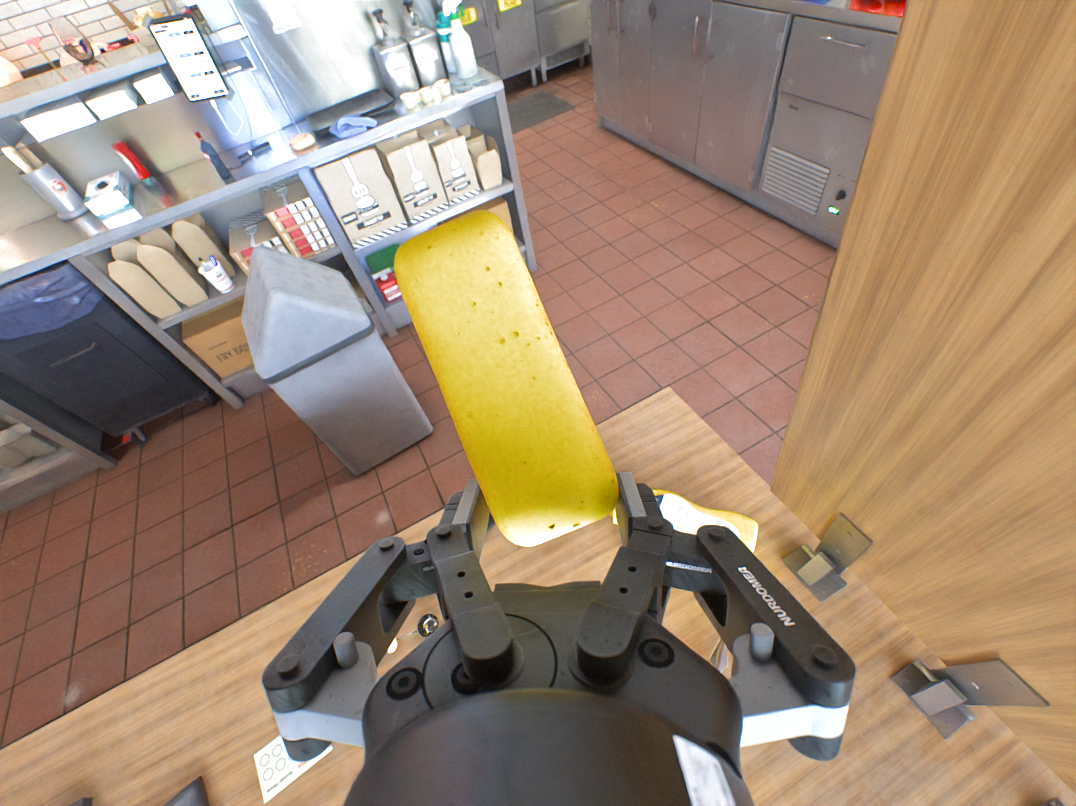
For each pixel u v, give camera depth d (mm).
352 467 1837
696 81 2429
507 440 170
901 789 445
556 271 2503
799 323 1996
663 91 2669
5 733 1518
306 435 2089
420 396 2115
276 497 1909
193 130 1785
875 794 446
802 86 1953
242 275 1965
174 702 608
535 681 103
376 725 97
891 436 333
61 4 3156
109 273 1664
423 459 1903
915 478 337
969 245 211
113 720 607
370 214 1958
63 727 612
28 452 1993
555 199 2953
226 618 1629
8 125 1648
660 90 2687
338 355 1482
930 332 255
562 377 173
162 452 2179
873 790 448
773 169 2275
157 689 622
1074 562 261
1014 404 237
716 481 665
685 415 741
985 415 256
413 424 1862
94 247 1590
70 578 1840
